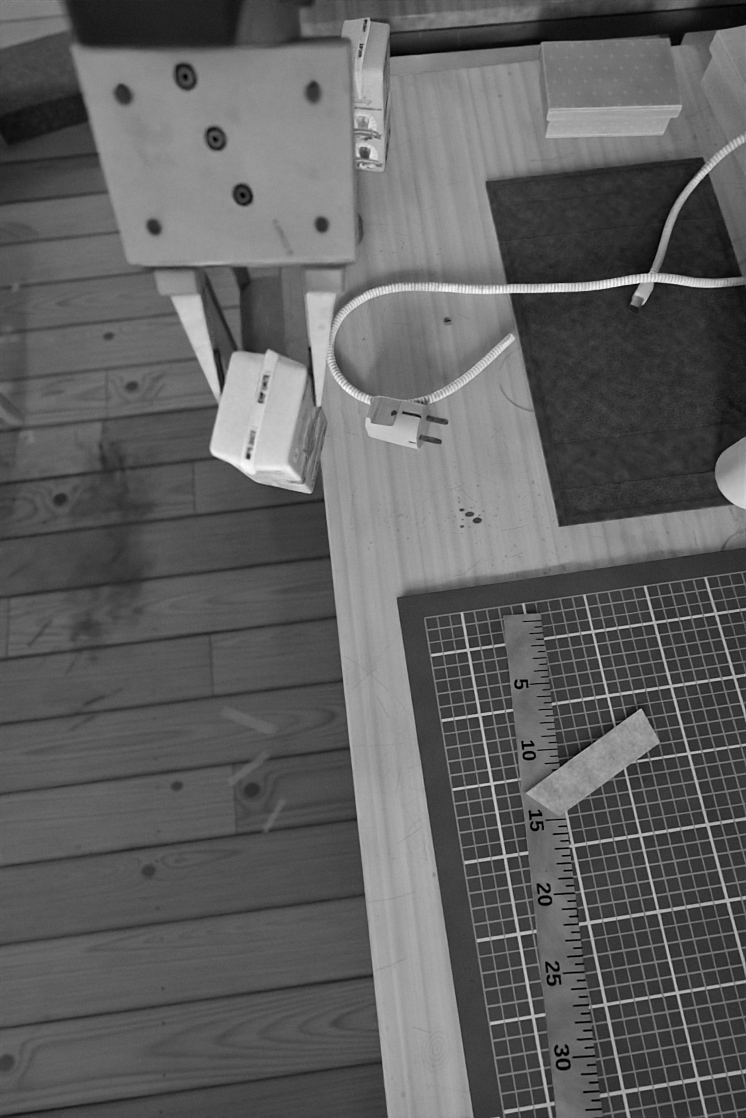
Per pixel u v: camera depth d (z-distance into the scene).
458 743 0.476
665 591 0.507
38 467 1.507
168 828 1.281
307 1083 1.157
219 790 1.300
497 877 0.450
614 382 0.558
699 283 0.574
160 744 1.326
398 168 0.633
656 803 0.463
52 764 1.318
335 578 0.516
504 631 0.499
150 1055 1.172
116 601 1.413
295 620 1.397
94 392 1.562
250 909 1.238
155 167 0.253
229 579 1.425
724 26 0.727
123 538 1.455
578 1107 0.411
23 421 1.532
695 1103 0.412
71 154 1.774
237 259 0.278
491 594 0.508
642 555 0.518
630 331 0.573
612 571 0.512
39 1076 1.164
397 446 0.548
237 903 1.241
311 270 0.291
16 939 1.228
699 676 0.488
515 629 0.498
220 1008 1.192
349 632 0.503
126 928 1.231
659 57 0.625
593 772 0.467
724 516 0.527
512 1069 0.418
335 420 0.556
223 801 1.294
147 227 0.266
